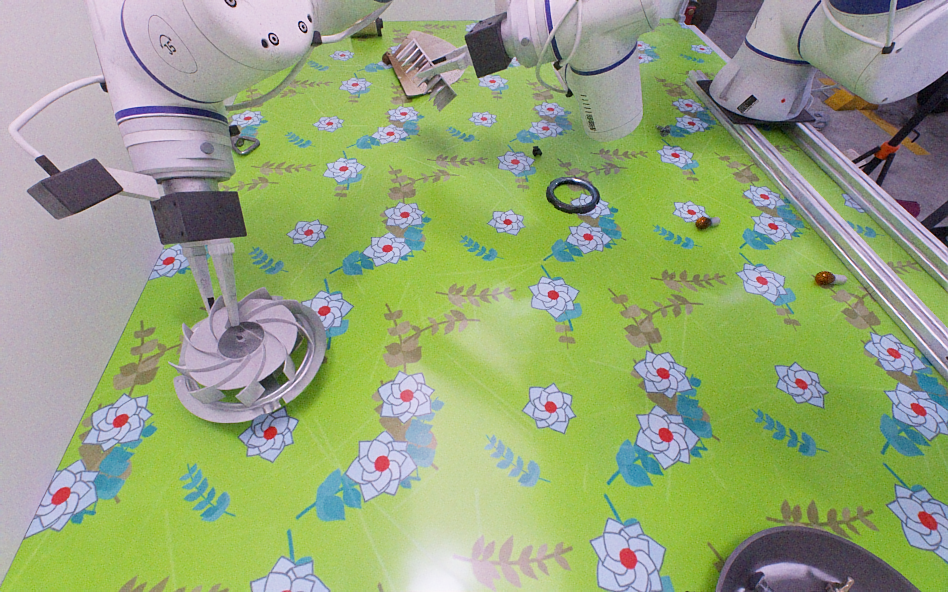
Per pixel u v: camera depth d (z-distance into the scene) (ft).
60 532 1.362
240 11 0.970
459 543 1.373
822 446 1.603
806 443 1.609
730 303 2.021
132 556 1.327
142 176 1.321
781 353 1.855
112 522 1.383
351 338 1.844
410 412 1.643
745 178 2.645
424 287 2.032
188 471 1.487
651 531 1.409
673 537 1.400
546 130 2.929
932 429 1.657
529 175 2.605
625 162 2.718
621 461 1.549
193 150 1.330
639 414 1.663
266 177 2.523
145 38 1.094
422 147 2.761
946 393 1.756
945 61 2.071
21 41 1.457
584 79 2.007
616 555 1.364
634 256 2.198
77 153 1.658
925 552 1.393
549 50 1.895
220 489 1.454
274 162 2.618
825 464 1.562
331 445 1.556
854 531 1.426
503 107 3.108
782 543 1.334
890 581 1.259
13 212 1.388
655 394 1.718
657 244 2.258
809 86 2.771
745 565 1.315
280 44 1.056
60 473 1.472
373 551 1.353
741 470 1.540
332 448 1.550
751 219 2.405
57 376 1.505
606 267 2.145
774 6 2.524
